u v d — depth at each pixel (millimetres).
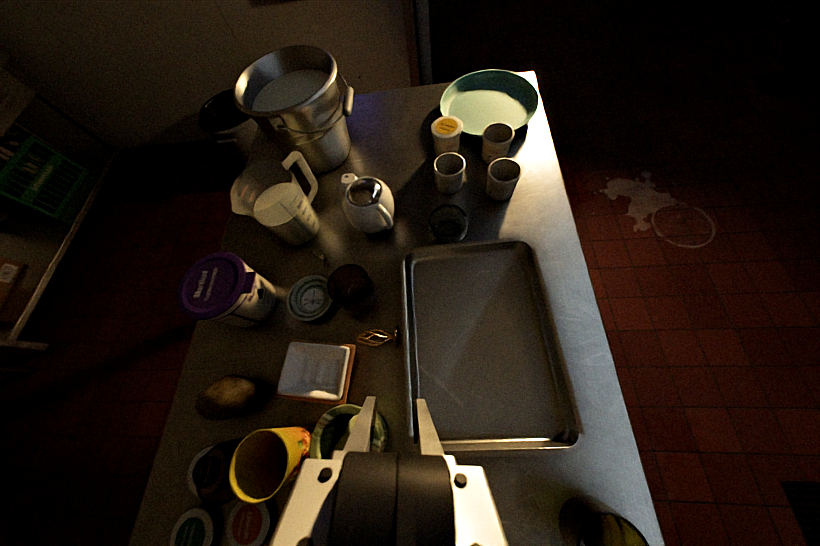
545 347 477
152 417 1388
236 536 419
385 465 115
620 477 399
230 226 684
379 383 493
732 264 1310
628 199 1514
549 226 569
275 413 496
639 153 1621
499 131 631
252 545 412
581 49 2043
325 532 107
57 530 1243
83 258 1877
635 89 1820
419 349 505
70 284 1801
